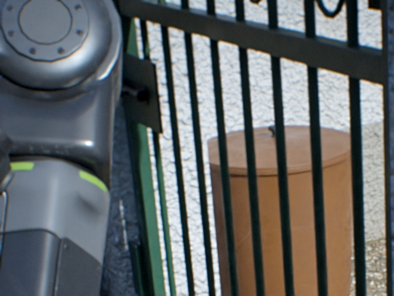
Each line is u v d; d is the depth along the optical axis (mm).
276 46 1195
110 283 1939
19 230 626
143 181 1779
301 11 2613
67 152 639
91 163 654
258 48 1238
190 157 1866
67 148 639
